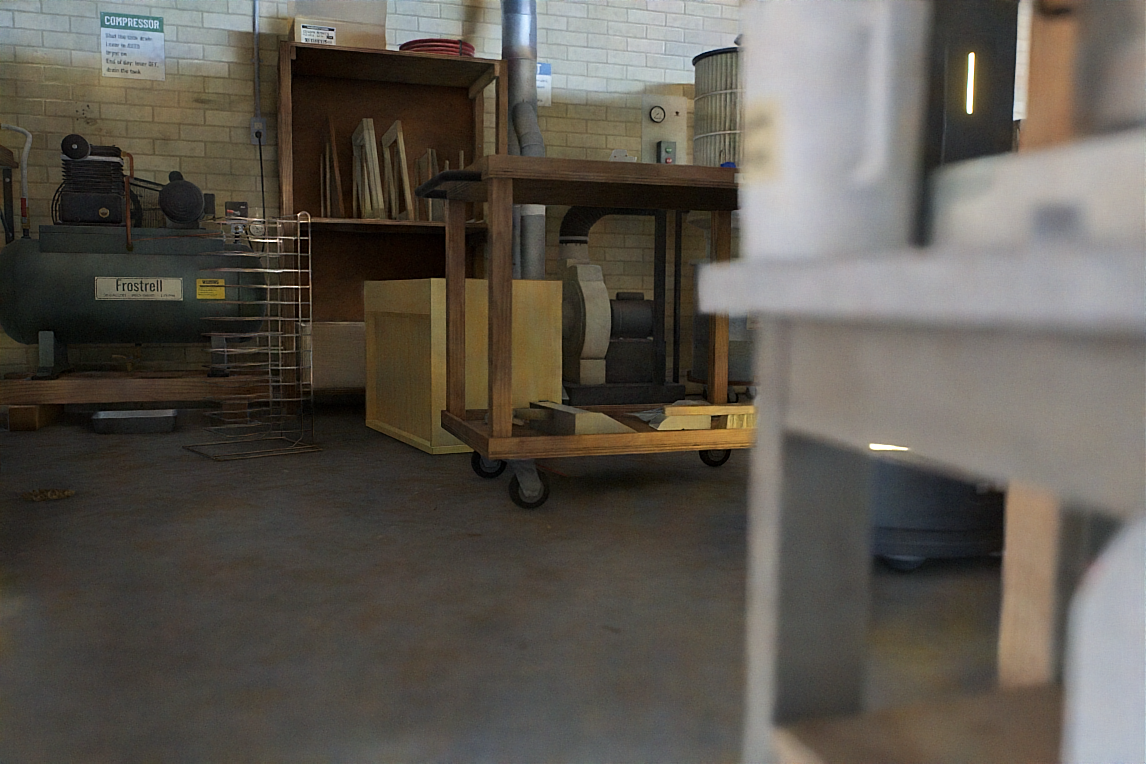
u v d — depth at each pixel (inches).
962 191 26.94
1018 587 45.18
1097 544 33.47
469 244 176.12
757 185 28.23
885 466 67.38
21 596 62.04
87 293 140.07
